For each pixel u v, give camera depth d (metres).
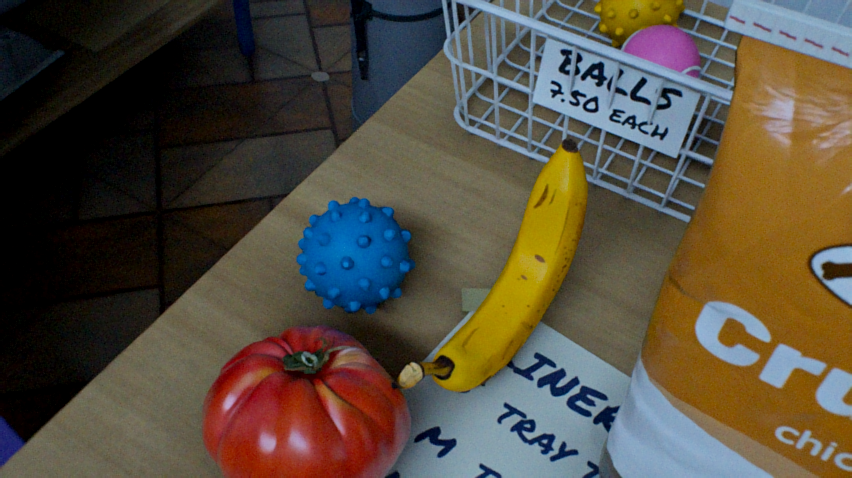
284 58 1.938
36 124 1.494
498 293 0.493
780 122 0.256
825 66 0.249
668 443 0.352
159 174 1.679
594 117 0.545
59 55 1.543
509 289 0.493
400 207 0.586
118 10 1.723
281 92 1.859
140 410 0.476
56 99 1.539
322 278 0.486
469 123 0.647
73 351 1.405
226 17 2.029
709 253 0.284
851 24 0.899
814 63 0.250
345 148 0.622
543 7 0.729
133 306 1.469
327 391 0.404
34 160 1.688
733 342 0.296
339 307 0.529
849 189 0.247
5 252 1.534
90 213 1.604
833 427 0.295
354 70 1.658
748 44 0.256
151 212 1.613
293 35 1.996
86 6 1.727
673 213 0.579
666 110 0.517
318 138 1.769
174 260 1.540
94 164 1.689
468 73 0.686
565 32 0.509
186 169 1.692
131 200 1.631
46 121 1.506
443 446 0.468
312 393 0.403
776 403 0.301
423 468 0.459
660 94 0.506
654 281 0.554
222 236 1.582
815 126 0.252
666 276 0.316
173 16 1.720
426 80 0.678
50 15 1.702
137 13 1.719
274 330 0.515
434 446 0.468
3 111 1.511
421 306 0.532
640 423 0.363
